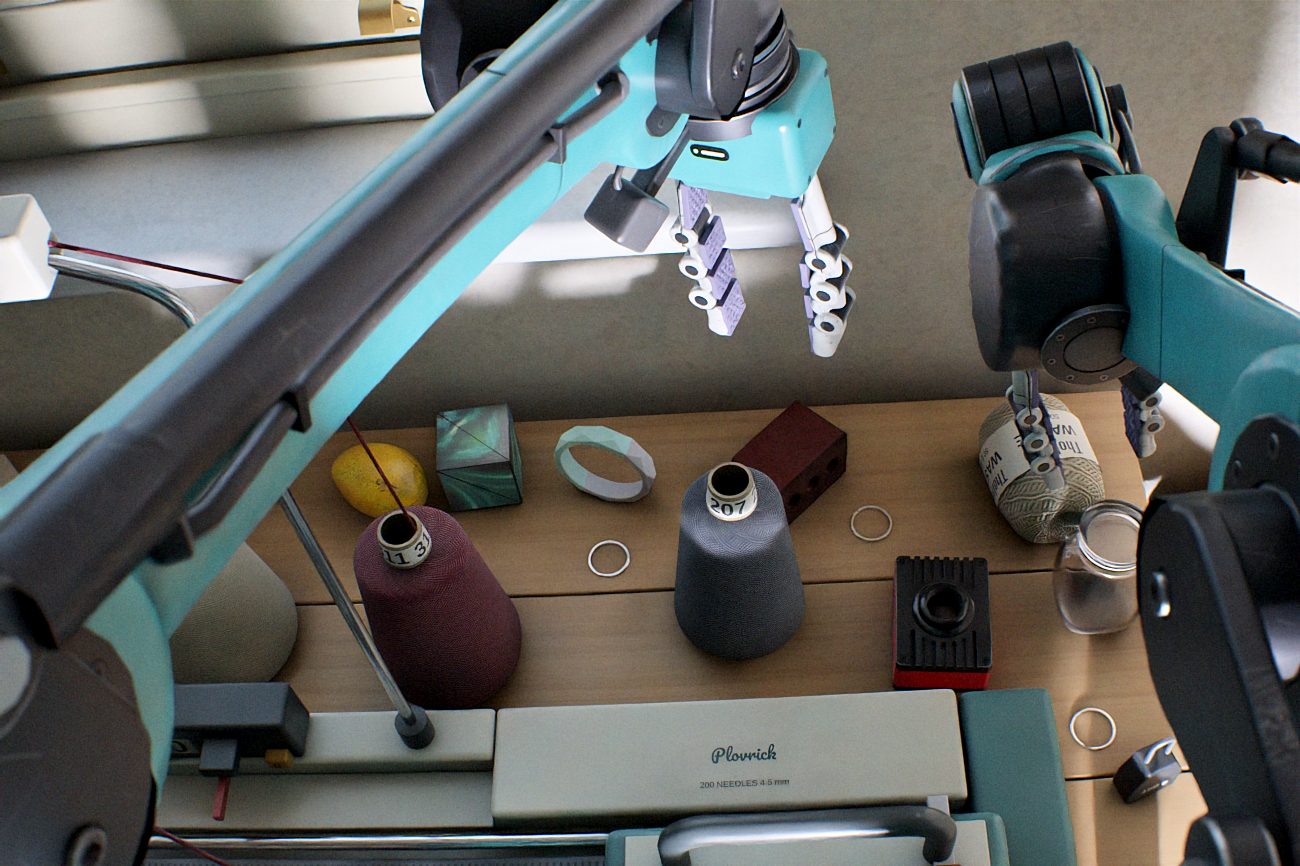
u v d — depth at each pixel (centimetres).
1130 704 91.9
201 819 85.6
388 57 94.5
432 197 24.8
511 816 82.8
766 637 93.3
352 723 87.1
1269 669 22.4
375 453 102.7
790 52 57.8
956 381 111.0
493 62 38.3
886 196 94.2
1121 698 92.3
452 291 35.7
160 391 20.0
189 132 99.4
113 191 97.5
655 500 105.3
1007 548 100.3
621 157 44.6
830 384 111.2
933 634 91.9
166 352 27.6
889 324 105.2
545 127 28.5
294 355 21.6
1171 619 26.2
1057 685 93.3
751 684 95.3
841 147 90.5
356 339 30.2
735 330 105.7
